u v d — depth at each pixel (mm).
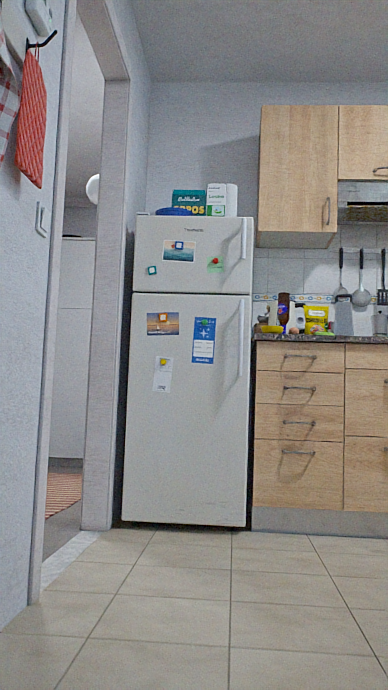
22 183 1508
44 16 1537
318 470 2685
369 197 3079
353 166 3079
